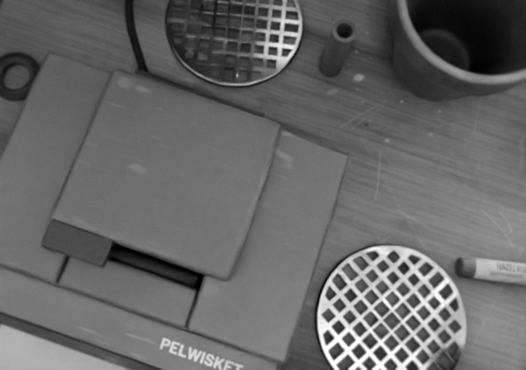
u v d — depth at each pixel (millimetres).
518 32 434
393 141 474
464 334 437
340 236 454
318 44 490
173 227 333
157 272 346
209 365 349
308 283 341
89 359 351
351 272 449
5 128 459
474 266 440
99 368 351
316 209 351
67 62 363
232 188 340
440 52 487
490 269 440
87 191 335
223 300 336
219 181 340
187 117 348
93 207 333
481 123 482
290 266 343
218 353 349
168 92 351
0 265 352
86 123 355
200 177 340
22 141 350
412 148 474
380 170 468
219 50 477
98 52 477
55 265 335
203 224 334
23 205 342
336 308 442
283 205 350
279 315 336
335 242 453
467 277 453
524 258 459
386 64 489
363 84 484
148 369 350
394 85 485
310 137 471
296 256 344
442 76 390
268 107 475
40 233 339
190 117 348
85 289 337
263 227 347
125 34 482
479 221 463
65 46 477
